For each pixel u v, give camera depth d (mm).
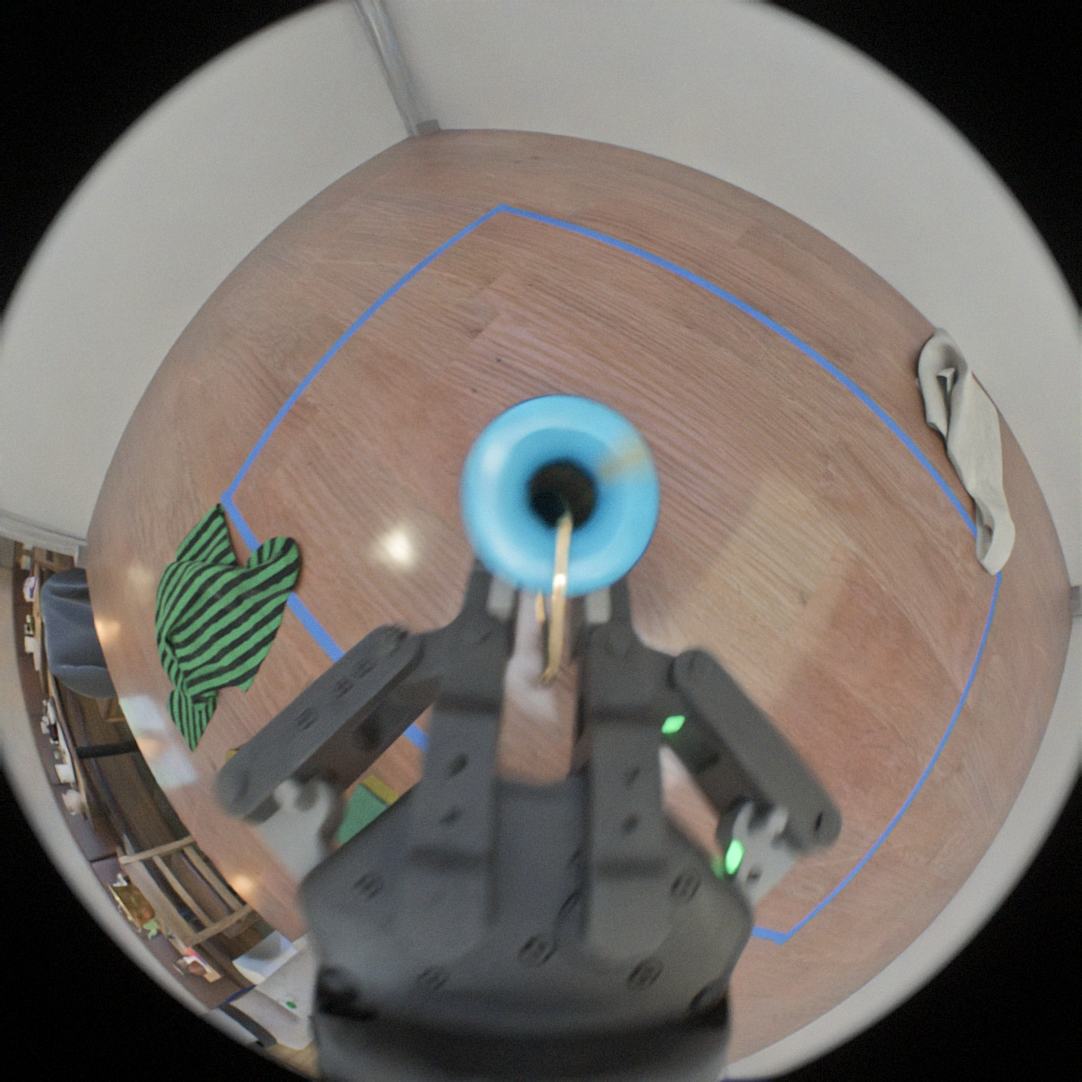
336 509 304
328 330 349
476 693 69
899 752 205
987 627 202
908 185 119
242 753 50
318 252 395
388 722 80
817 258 303
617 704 69
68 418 253
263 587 272
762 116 187
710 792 70
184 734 284
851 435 263
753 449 272
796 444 269
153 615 321
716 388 284
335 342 343
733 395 282
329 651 282
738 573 258
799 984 131
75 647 556
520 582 64
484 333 318
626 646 78
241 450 336
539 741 253
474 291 331
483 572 99
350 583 290
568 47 185
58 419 224
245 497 322
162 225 220
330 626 286
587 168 368
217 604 286
